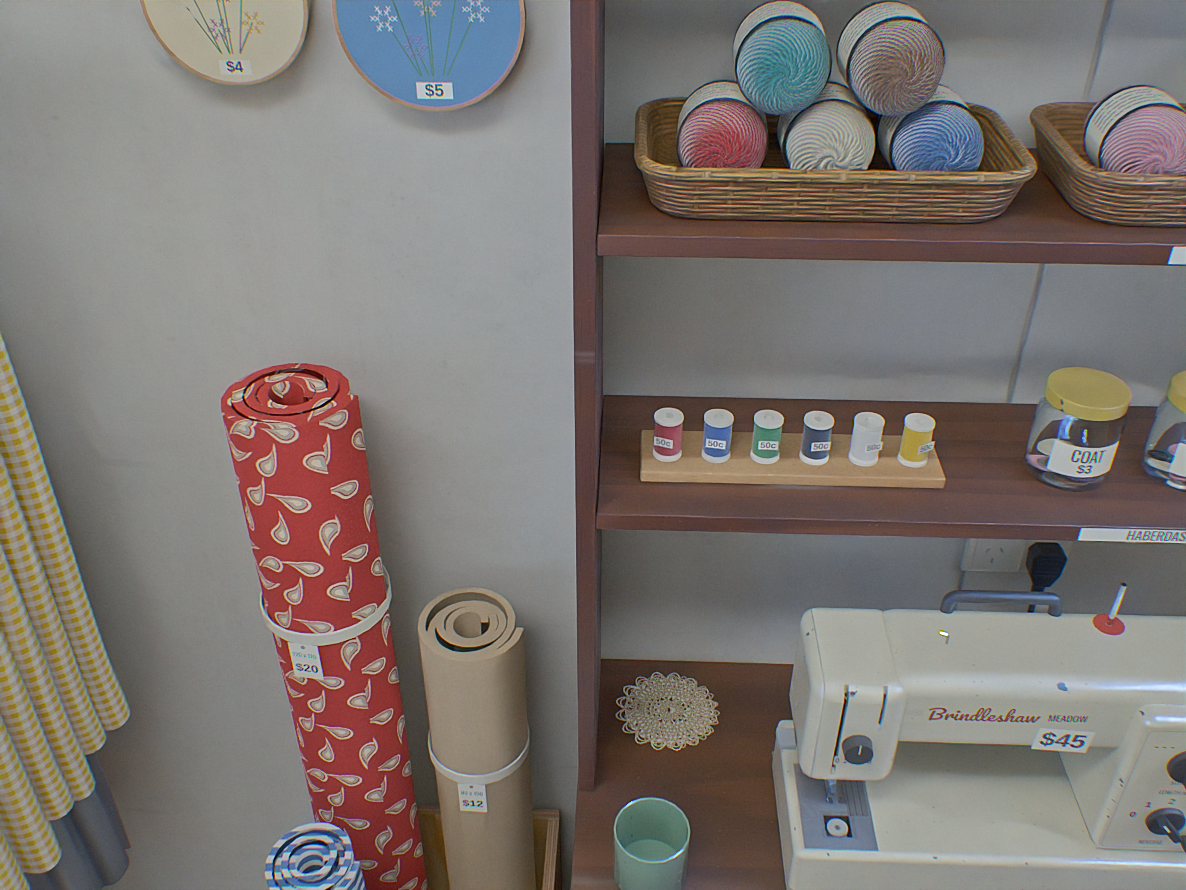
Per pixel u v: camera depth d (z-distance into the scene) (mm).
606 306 1102
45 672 1092
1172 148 828
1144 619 1030
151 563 1326
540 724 1462
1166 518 987
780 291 1085
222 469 1240
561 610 1342
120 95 1000
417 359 1147
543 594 1328
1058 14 927
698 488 1024
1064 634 1013
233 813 1599
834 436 1072
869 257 840
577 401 925
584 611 1063
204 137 1019
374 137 1013
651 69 967
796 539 1264
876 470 1026
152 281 1107
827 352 1122
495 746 1254
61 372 1174
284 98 995
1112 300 1076
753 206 843
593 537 1009
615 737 1279
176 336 1143
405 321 1122
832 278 1075
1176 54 942
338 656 1155
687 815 1192
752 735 1281
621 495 1016
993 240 829
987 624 1024
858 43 824
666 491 1020
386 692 1225
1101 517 989
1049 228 847
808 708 999
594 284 863
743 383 1147
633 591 1320
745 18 858
